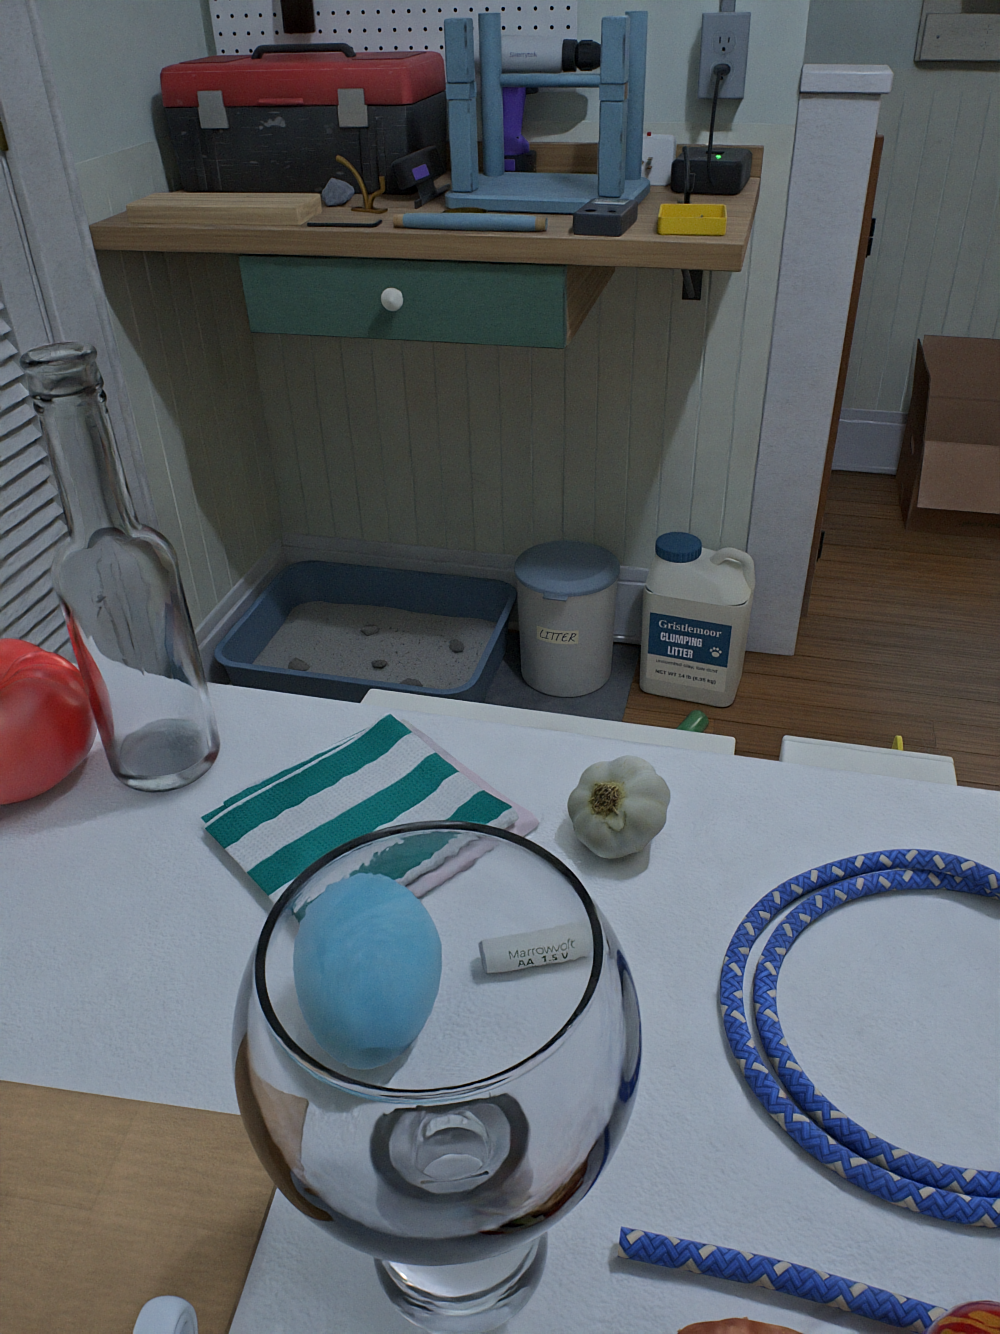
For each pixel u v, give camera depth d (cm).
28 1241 33.7
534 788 52.5
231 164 157.5
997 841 48.5
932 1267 32.8
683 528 198.9
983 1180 34.2
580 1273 33.0
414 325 141.3
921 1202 33.8
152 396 168.8
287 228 137.7
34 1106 37.8
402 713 58.0
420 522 213.0
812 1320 31.6
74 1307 32.0
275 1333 31.8
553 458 197.4
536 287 134.2
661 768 53.5
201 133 155.6
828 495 268.9
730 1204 34.8
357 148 152.0
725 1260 32.3
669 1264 32.6
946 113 230.6
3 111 126.7
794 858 48.0
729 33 147.3
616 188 136.9
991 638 212.4
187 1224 34.1
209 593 195.1
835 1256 33.2
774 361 176.5
